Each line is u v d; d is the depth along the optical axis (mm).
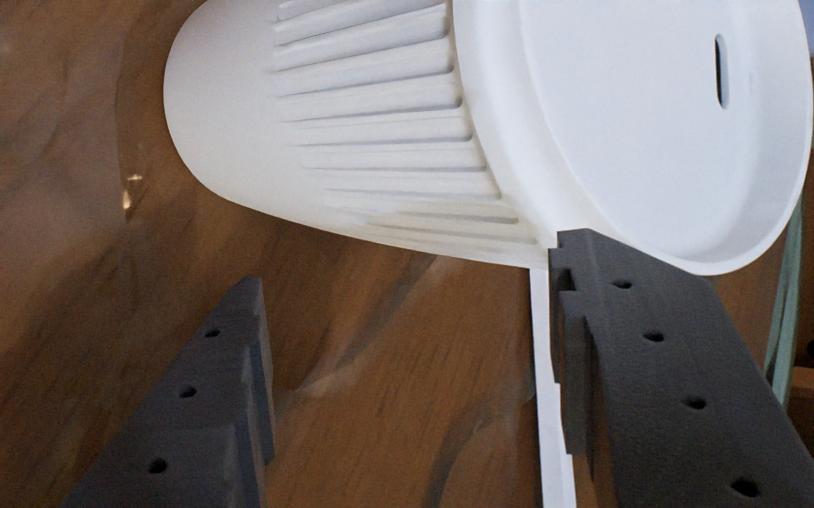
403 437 271
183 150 229
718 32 179
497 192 142
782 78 178
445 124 144
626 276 98
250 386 87
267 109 184
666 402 77
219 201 244
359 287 271
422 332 285
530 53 131
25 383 202
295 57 175
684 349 84
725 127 174
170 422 82
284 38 179
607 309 91
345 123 163
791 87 176
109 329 217
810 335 1335
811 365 1318
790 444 70
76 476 205
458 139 142
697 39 173
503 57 132
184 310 231
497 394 302
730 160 173
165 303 228
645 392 78
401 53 149
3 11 214
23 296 205
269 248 252
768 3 182
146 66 237
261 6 192
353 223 183
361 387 264
